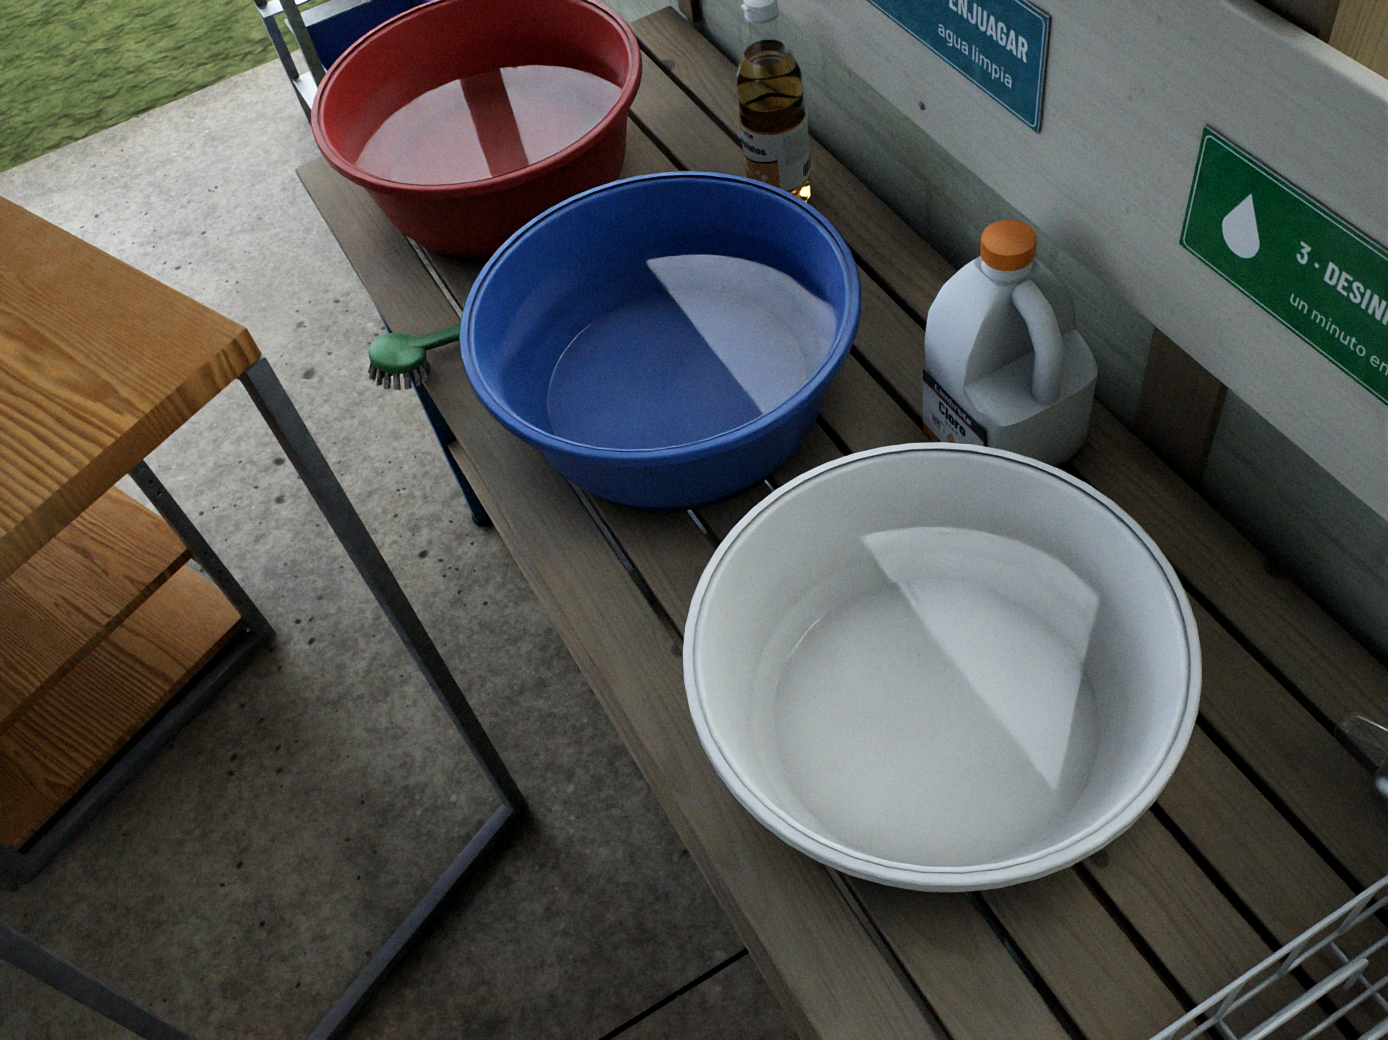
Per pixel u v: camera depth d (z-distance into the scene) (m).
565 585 1.189
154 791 1.960
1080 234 1.108
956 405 1.139
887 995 0.939
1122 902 0.958
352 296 2.575
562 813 1.858
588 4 1.491
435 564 2.152
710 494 1.178
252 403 2.430
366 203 1.559
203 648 2.028
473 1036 1.686
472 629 2.066
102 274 1.152
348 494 2.267
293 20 2.271
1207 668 1.062
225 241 2.727
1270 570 1.109
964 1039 0.914
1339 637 1.064
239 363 1.096
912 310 1.349
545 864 1.815
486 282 1.229
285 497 2.280
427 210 1.373
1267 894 0.949
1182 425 1.155
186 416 1.074
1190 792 1.001
